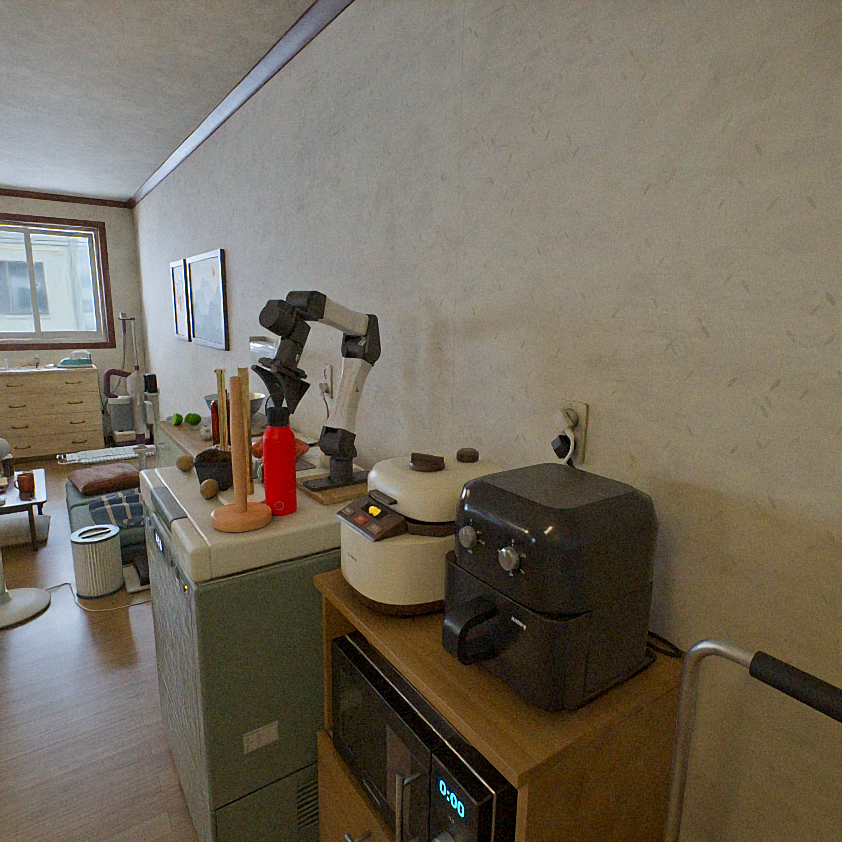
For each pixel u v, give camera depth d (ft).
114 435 17.157
